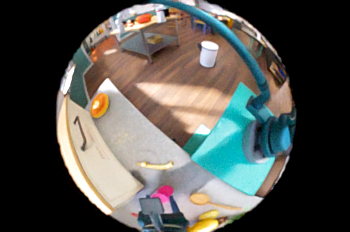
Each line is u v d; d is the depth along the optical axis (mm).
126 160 271
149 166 252
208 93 1353
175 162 263
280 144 99
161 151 276
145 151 278
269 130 151
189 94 1366
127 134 298
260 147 180
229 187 218
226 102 1292
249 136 208
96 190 80
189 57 1628
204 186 231
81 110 259
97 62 2103
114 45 2348
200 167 253
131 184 195
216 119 1229
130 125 307
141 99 1400
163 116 1292
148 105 1359
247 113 270
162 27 2402
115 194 115
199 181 239
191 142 1151
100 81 1684
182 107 1312
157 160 268
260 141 181
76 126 167
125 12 1084
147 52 1351
